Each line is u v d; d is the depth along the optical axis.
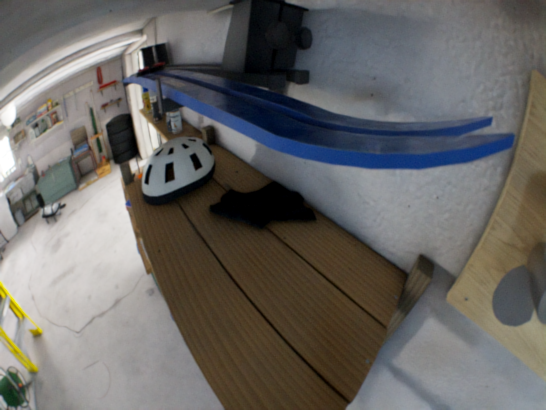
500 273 0.191
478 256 0.233
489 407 0.186
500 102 0.154
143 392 1.059
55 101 2.349
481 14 0.126
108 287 1.676
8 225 1.675
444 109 0.248
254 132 0.177
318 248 0.467
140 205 0.572
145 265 0.942
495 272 0.201
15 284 1.203
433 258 0.338
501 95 0.148
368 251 0.454
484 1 0.109
